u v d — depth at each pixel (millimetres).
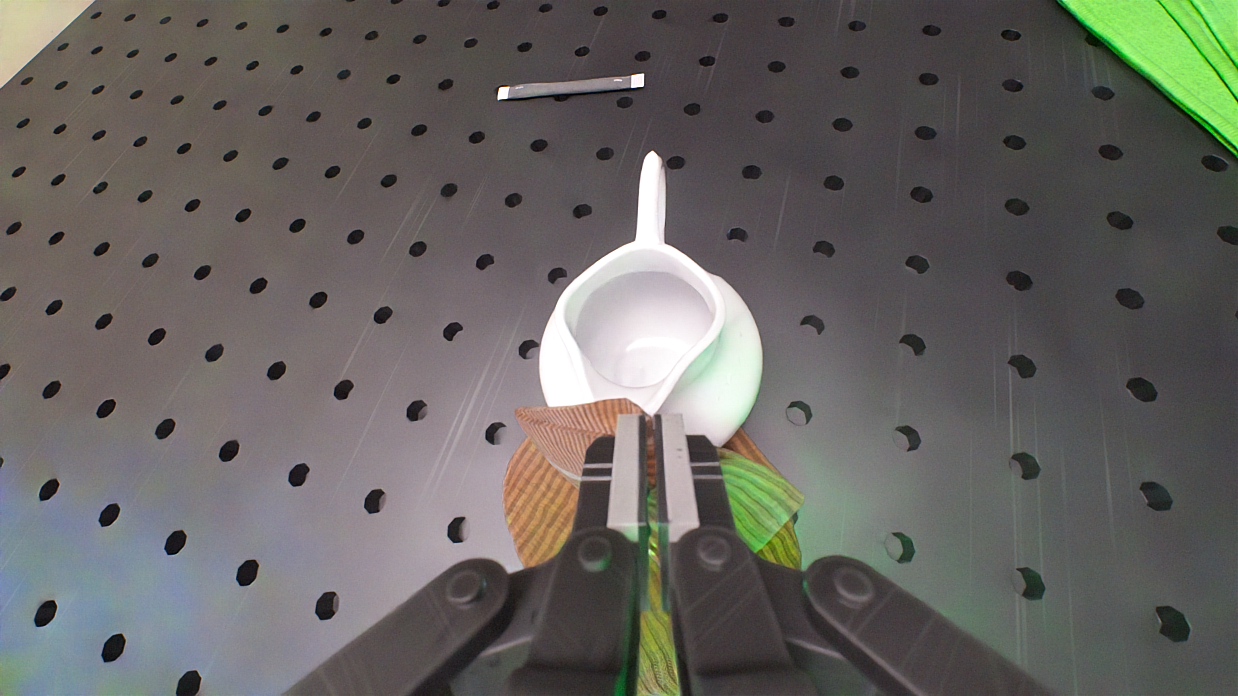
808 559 200
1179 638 177
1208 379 209
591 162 306
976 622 184
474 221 298
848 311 243
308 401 261
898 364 229
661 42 346
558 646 57
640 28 355
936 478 206
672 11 359
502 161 317
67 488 257
